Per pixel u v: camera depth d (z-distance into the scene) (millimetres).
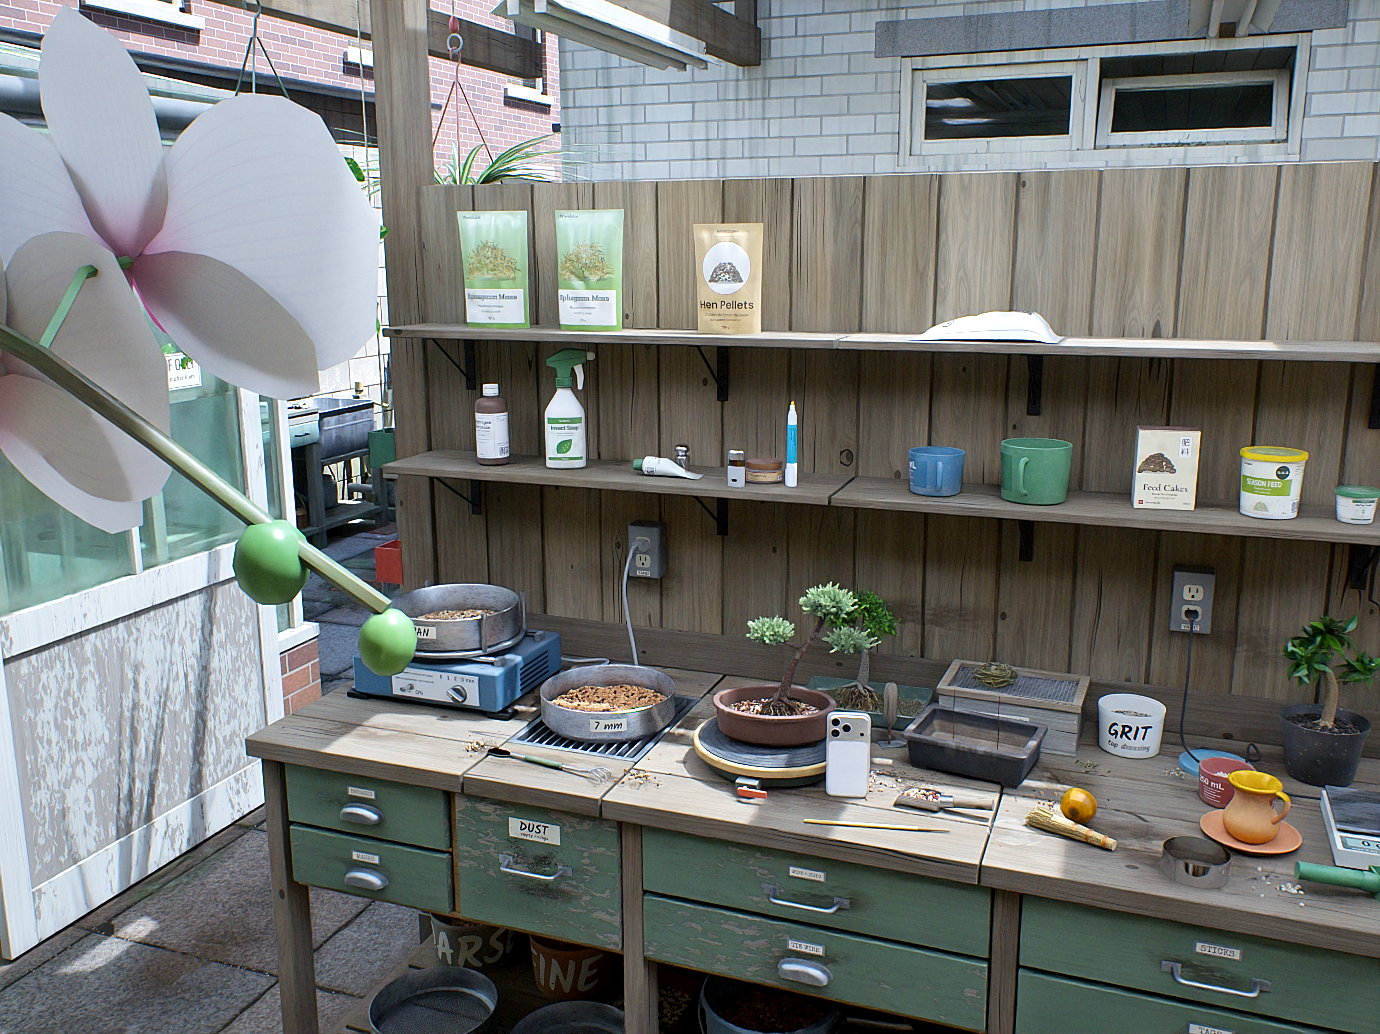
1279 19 4209
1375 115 4168
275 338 165
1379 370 2124
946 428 2416
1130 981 1824
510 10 3231
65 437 168
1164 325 2236
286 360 165
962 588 2469
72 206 164
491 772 2176
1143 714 2286
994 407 2375
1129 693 2347
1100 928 1824
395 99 2691
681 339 2373
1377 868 1775
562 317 2524
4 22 8178
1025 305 2319
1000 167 4629
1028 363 2208
